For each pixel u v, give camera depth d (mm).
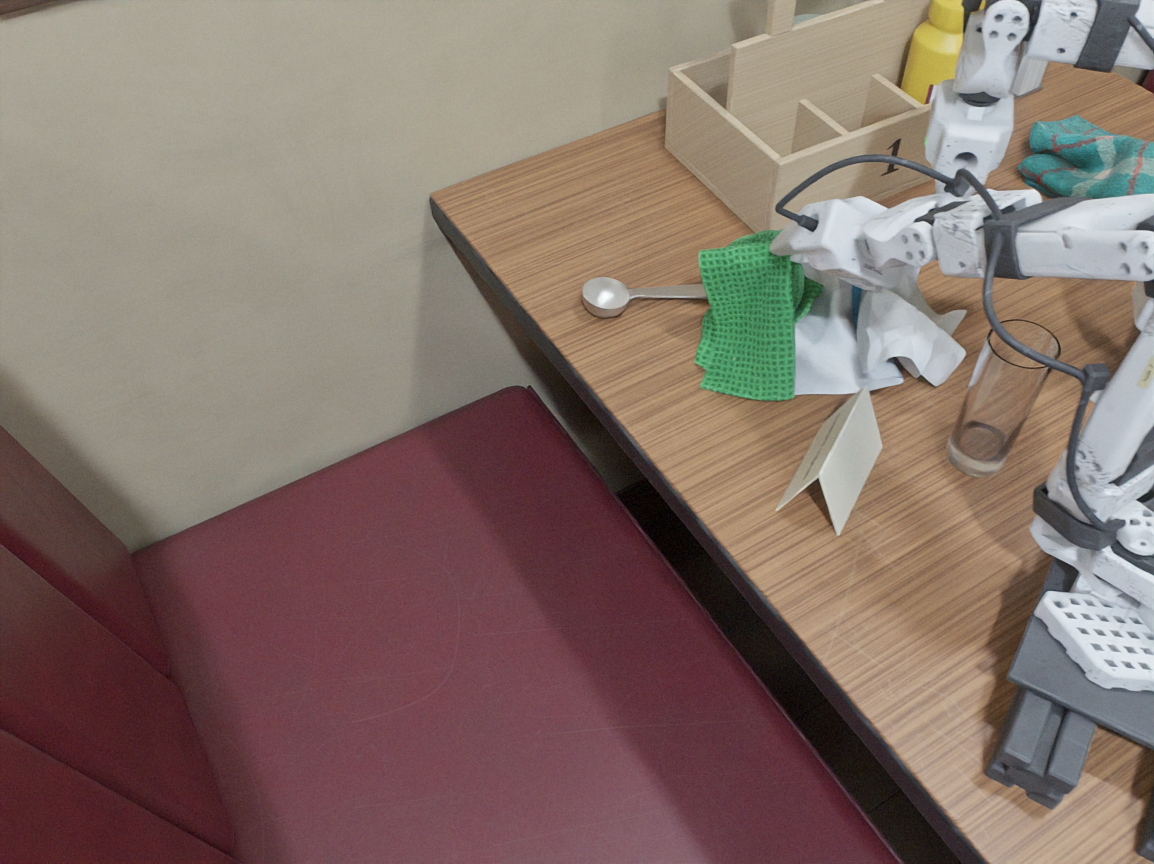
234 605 968
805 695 1406
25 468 812
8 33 667
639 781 854
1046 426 743
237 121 793
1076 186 889
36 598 677
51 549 762
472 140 925
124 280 833
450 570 990
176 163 789
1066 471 516
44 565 739
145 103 745
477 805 842
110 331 858
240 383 972
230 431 1006
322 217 894
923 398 763
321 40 785
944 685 613
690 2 952
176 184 801
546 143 974
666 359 792
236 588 980
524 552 1003
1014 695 605
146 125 757
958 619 642
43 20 673
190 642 943
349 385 1051
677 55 987
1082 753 543
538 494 1049
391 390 1090
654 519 1598
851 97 925
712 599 1506
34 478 819
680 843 820
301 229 891
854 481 696
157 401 933
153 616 963
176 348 905
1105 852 549
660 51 973
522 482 1059
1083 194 882
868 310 761
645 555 1001
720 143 881
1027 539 680
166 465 991
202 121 777
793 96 886
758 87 857
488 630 947
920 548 676
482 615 958
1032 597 651
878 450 727
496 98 908
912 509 697
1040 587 656
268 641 943
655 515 1590
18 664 592
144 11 703
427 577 986
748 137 839
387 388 1084
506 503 1042
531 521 1027
